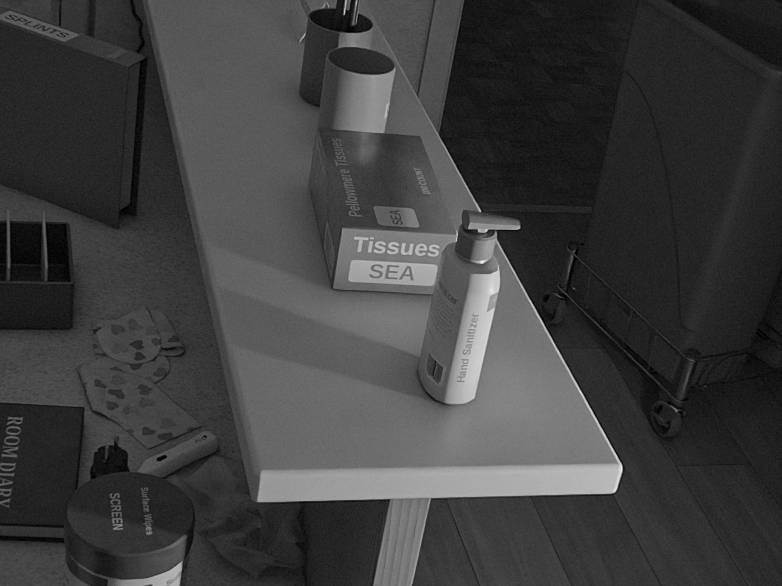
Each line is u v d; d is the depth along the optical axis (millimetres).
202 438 1669
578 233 3955
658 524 2924
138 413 1720
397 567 1267
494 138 4402
